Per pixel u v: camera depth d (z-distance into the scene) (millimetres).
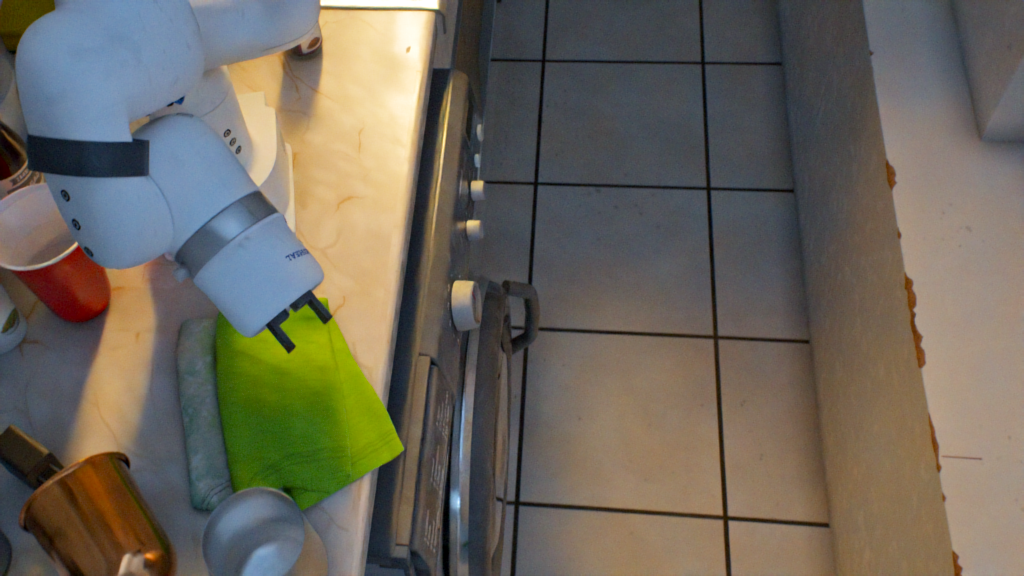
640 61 2470
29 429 1026
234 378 1001
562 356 2070
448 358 1180
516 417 2007
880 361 1584
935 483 1339
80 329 1083
